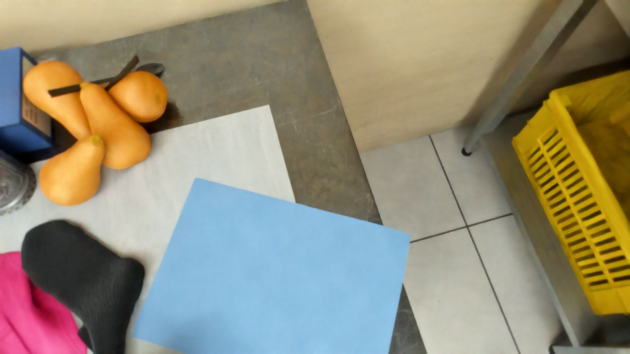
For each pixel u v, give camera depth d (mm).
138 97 551
